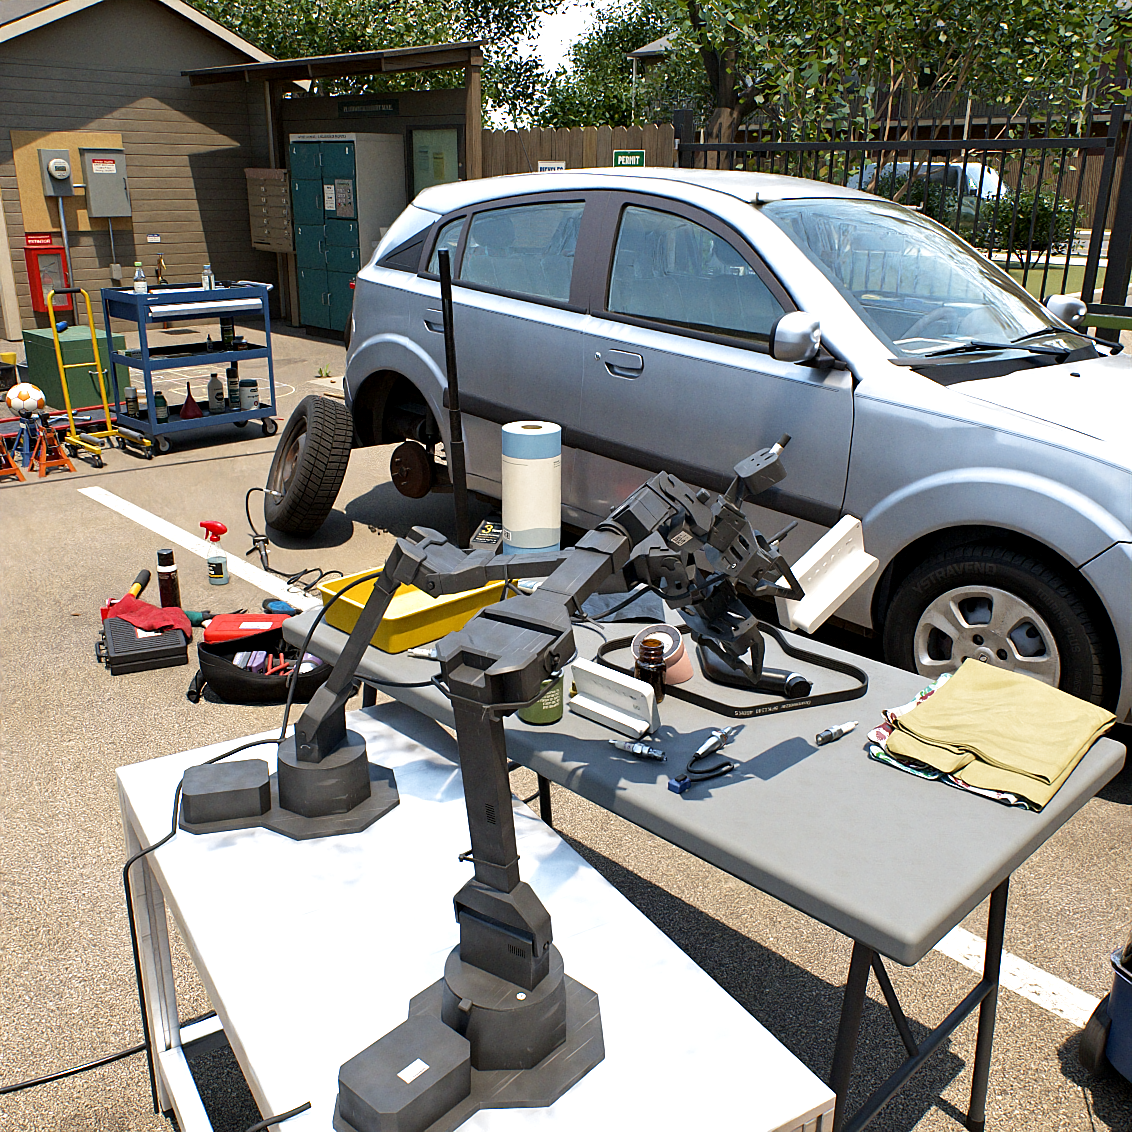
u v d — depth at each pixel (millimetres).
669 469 3518
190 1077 1772
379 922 1346
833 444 3115
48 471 5776
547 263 4818
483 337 4054
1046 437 2736
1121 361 3464
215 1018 1894
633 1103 1091
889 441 3002
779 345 2981
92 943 2285
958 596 2946
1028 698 1625
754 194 3577
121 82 10043
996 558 2848
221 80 10393
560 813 2757
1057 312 4218
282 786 1552
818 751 1542
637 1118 1074
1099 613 2759
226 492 5441
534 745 1553
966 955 2276
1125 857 2609
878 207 3968
